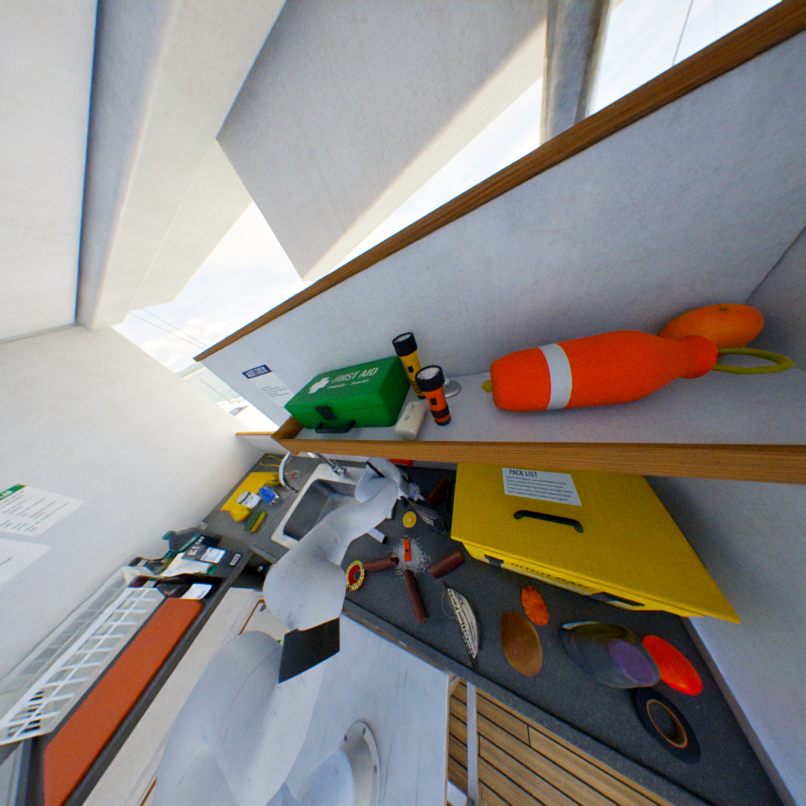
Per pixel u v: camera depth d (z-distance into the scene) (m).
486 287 0.308
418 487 0.754
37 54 0.231
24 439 0.745
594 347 0.217
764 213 0.192
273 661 0.239
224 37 0.255
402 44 0.268
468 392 0.388
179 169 0.390
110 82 0.270
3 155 0.294
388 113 0.314
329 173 0.386
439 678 0.456
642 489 0.356
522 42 0.245
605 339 0.218
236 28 0.252
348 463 1.083
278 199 0.441
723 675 0.304
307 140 0.361
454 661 0.423
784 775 0.243
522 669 0.364
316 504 1.084
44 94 0.260
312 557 0.306
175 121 0.314
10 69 0.232
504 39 0.247
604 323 0.297
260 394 0.814
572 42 0.190
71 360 0.846
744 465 0.158
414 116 0.309
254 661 0.238
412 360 0.362
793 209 0.186
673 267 0.236
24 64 0.233
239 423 1.416
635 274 0.250
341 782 0.337
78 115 0.291
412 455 0.320
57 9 0.212
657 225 0.217
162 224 0.502
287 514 0.956
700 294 0.245
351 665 0.525
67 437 0.823
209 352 0.672
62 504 0.800
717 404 0.207
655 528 0.314
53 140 0.304
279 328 0.504
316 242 0.484
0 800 0.546
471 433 0.305
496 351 0.380
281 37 0.291
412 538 0.661
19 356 0.749
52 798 0.491
